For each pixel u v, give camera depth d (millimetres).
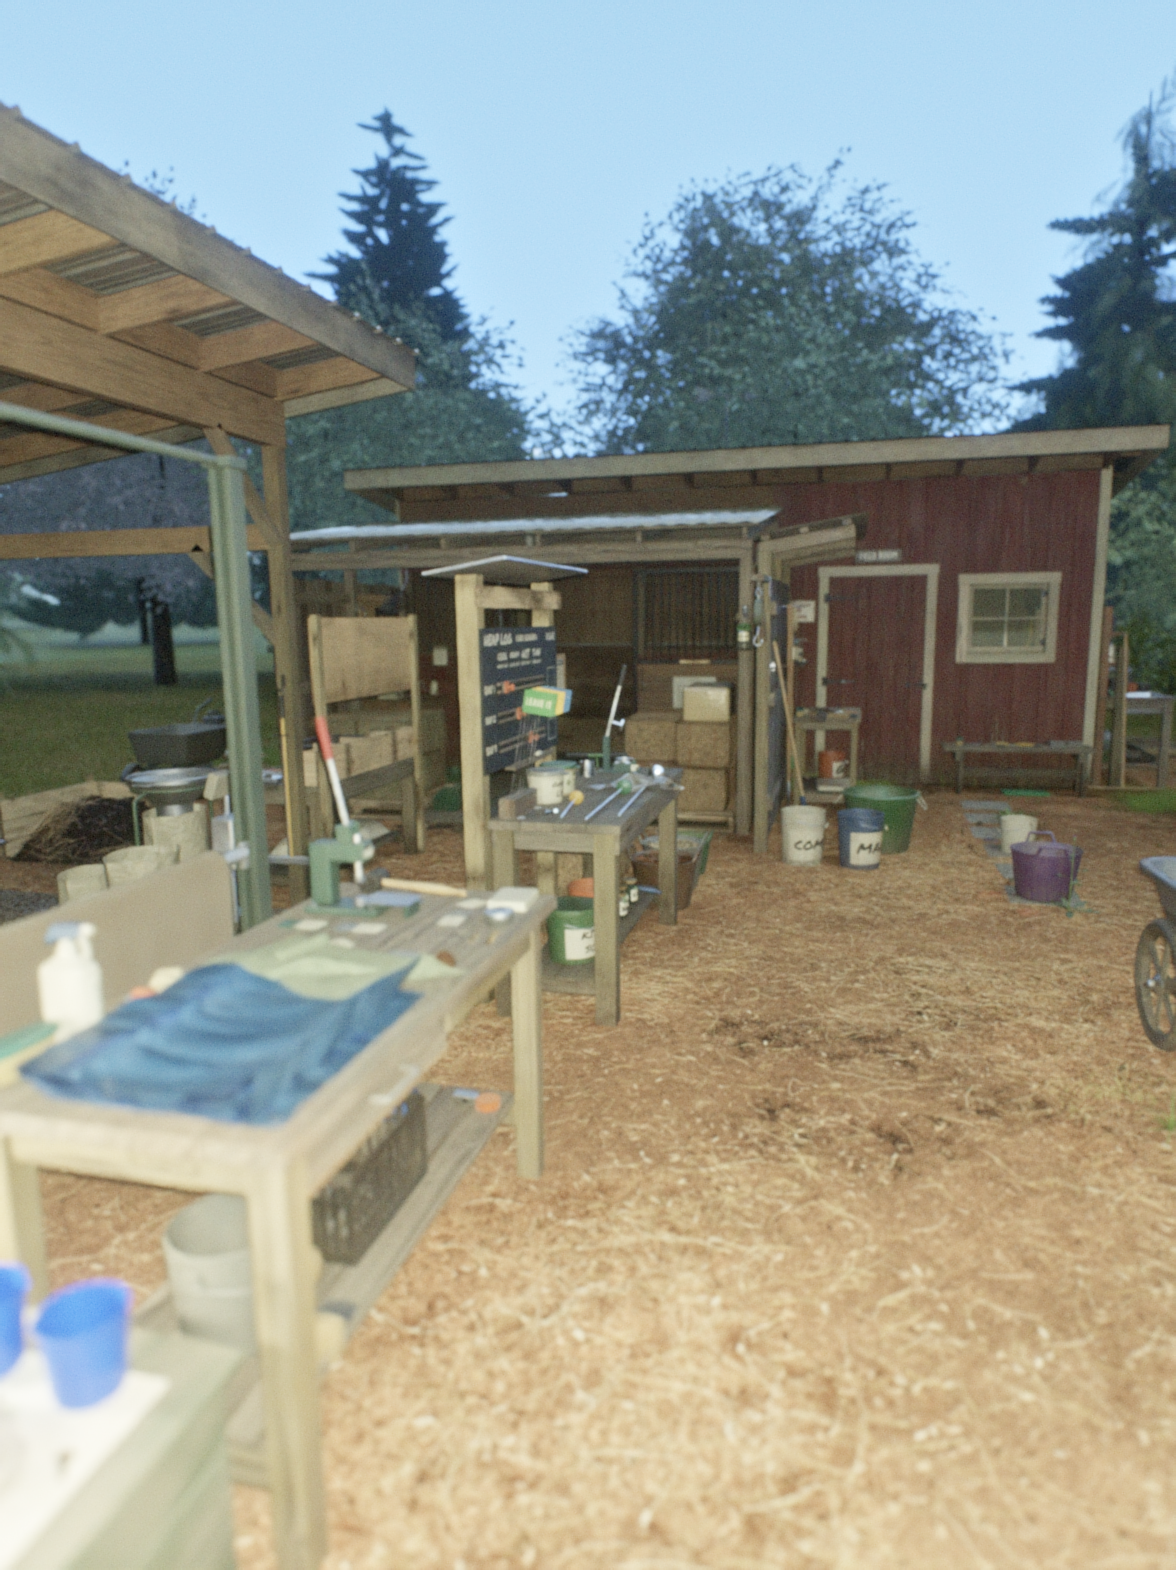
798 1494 1927
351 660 6221
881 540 9602
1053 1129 3262
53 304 3840
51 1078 1751
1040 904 5794
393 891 3051
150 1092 1700
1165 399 19768
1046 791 9321
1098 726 9496
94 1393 1393
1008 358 24937
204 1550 1483
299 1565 1754
